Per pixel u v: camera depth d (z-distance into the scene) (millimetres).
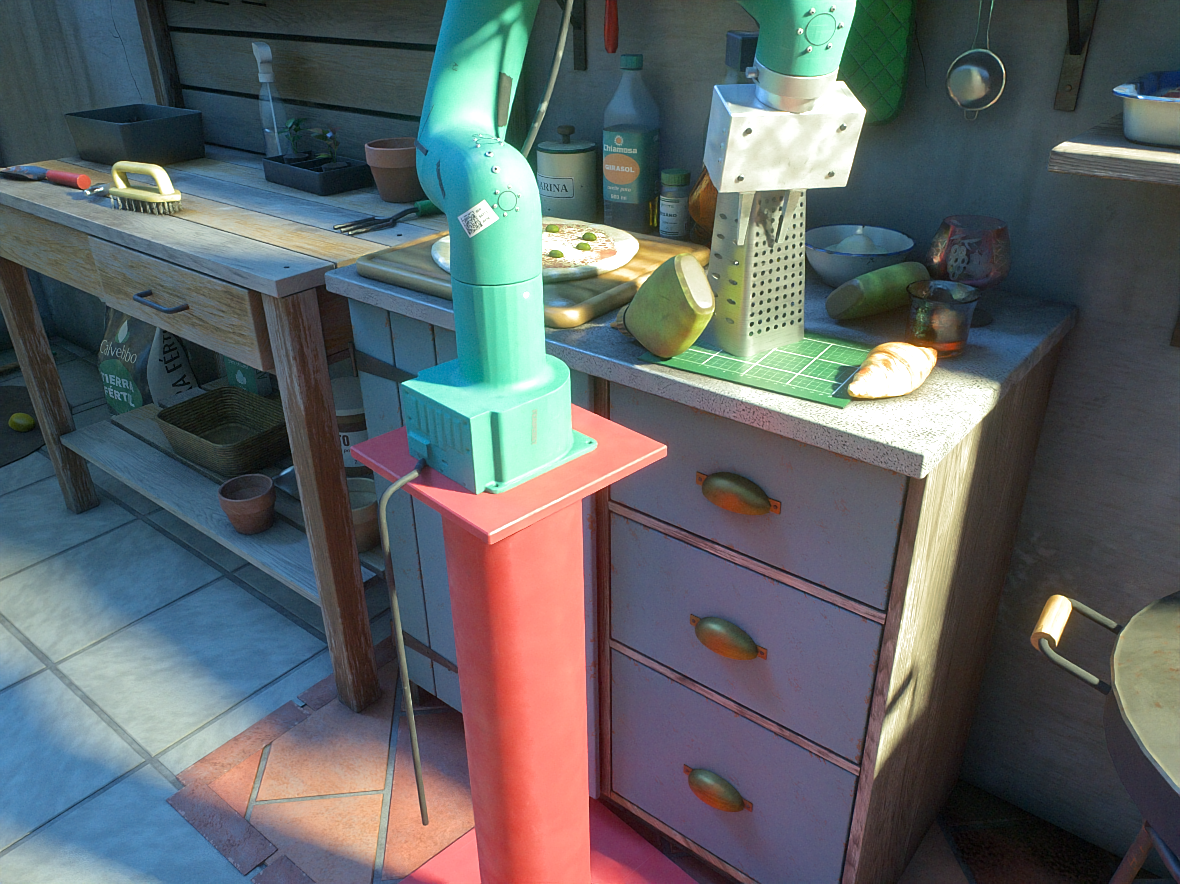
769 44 829
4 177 2008
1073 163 864
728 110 863
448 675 1622
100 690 1831
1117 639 919
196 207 1750
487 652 938
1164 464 1207
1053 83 1125
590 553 1252
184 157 2129
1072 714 1426
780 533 1056
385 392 1416
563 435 863
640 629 1277
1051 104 1134
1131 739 826
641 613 1263
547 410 832
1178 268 1115
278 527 1930
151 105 2241
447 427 814
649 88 1484
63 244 1834
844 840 1179
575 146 1518
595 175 1550
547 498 813
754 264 1104
